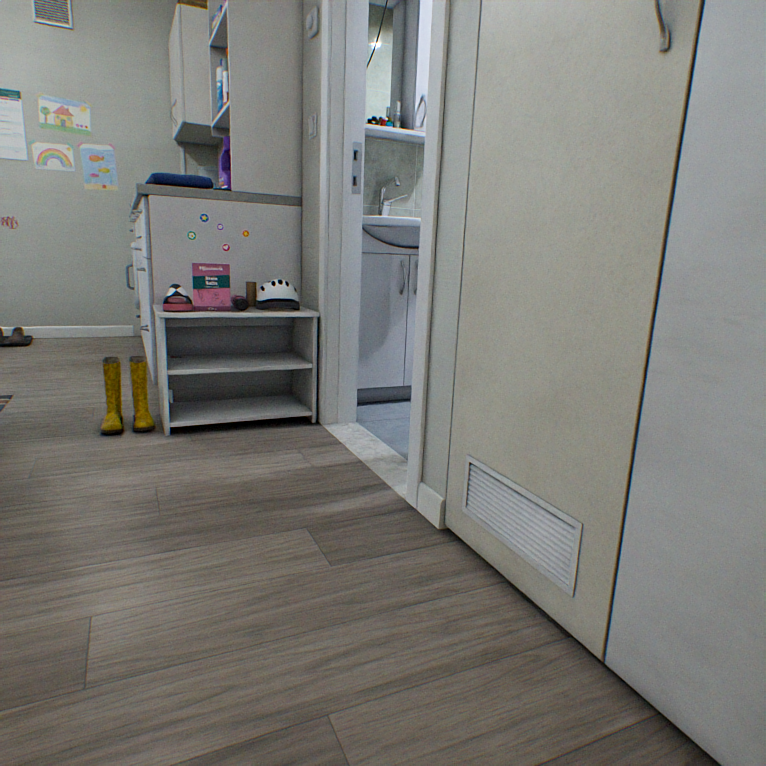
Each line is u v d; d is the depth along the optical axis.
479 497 1.289
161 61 3.993
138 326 4.308
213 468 1.780
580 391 0.976
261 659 0.960
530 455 1.109
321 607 1.106
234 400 2.398
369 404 2.618
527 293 1.089
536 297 1.066
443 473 1.427
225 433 2.122
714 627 0.774
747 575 0.728
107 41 3.838
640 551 0.880
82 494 1.560
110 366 2.102
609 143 0.889
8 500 1.508
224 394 2.430
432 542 1.374
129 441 1.994
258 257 2.362
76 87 3.822
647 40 0.818
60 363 3.226
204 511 1.488
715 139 0.733
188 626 1.036
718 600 0.766
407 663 0.964
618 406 0.902
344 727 0.830
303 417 2.368
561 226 0.995
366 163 2.705
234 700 0.871
